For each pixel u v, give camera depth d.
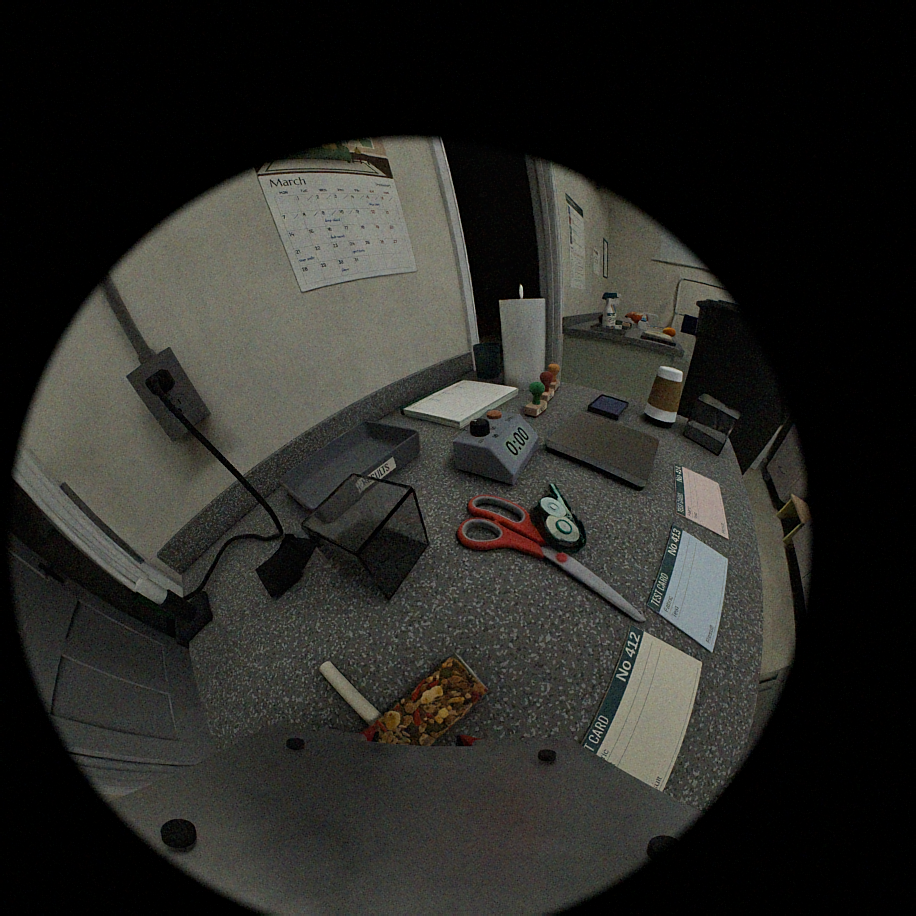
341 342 0.381
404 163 0.182
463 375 0.620
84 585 0.732
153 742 0.519
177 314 0.181
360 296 0.347
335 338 0.369
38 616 0.326
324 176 0.151
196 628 0.246
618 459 0.247
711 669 0.102
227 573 0.310
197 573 0.331
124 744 0.397
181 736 0.670
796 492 0.523
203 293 0.188
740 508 0.165
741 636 0.101
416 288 0.405
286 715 0.172
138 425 0.218
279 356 0.323
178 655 1.076
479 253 1.791
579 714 0.128
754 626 0.097
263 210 0.153
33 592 0.342
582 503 0.243
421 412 0.450
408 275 0.374
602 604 0.172
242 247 0.178
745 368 0.410
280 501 0.393
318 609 0.238
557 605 0.184
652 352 0.698
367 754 0.060
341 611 0.231
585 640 0.159
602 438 0.280
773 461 0.747
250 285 0.225
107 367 0.147
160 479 0.275
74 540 0.125
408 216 0.280
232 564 0.320
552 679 0.150
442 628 0.198
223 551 0.328
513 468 0.270
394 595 0.229
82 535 0.192
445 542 0.255
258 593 0.270
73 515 0.120
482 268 1.845
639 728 0.104
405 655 0.190
